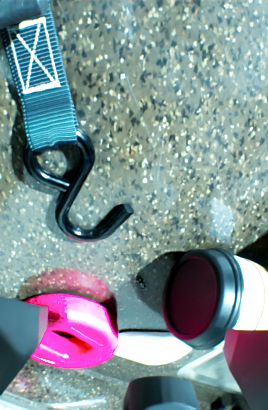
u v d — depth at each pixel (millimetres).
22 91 154
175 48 153
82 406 285
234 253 238
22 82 151
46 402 260
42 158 181
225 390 384
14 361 100
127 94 165
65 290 245
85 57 152
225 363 336
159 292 254
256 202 213
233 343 125
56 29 141
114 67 156
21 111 164
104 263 231
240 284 187
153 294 255
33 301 236
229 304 182
